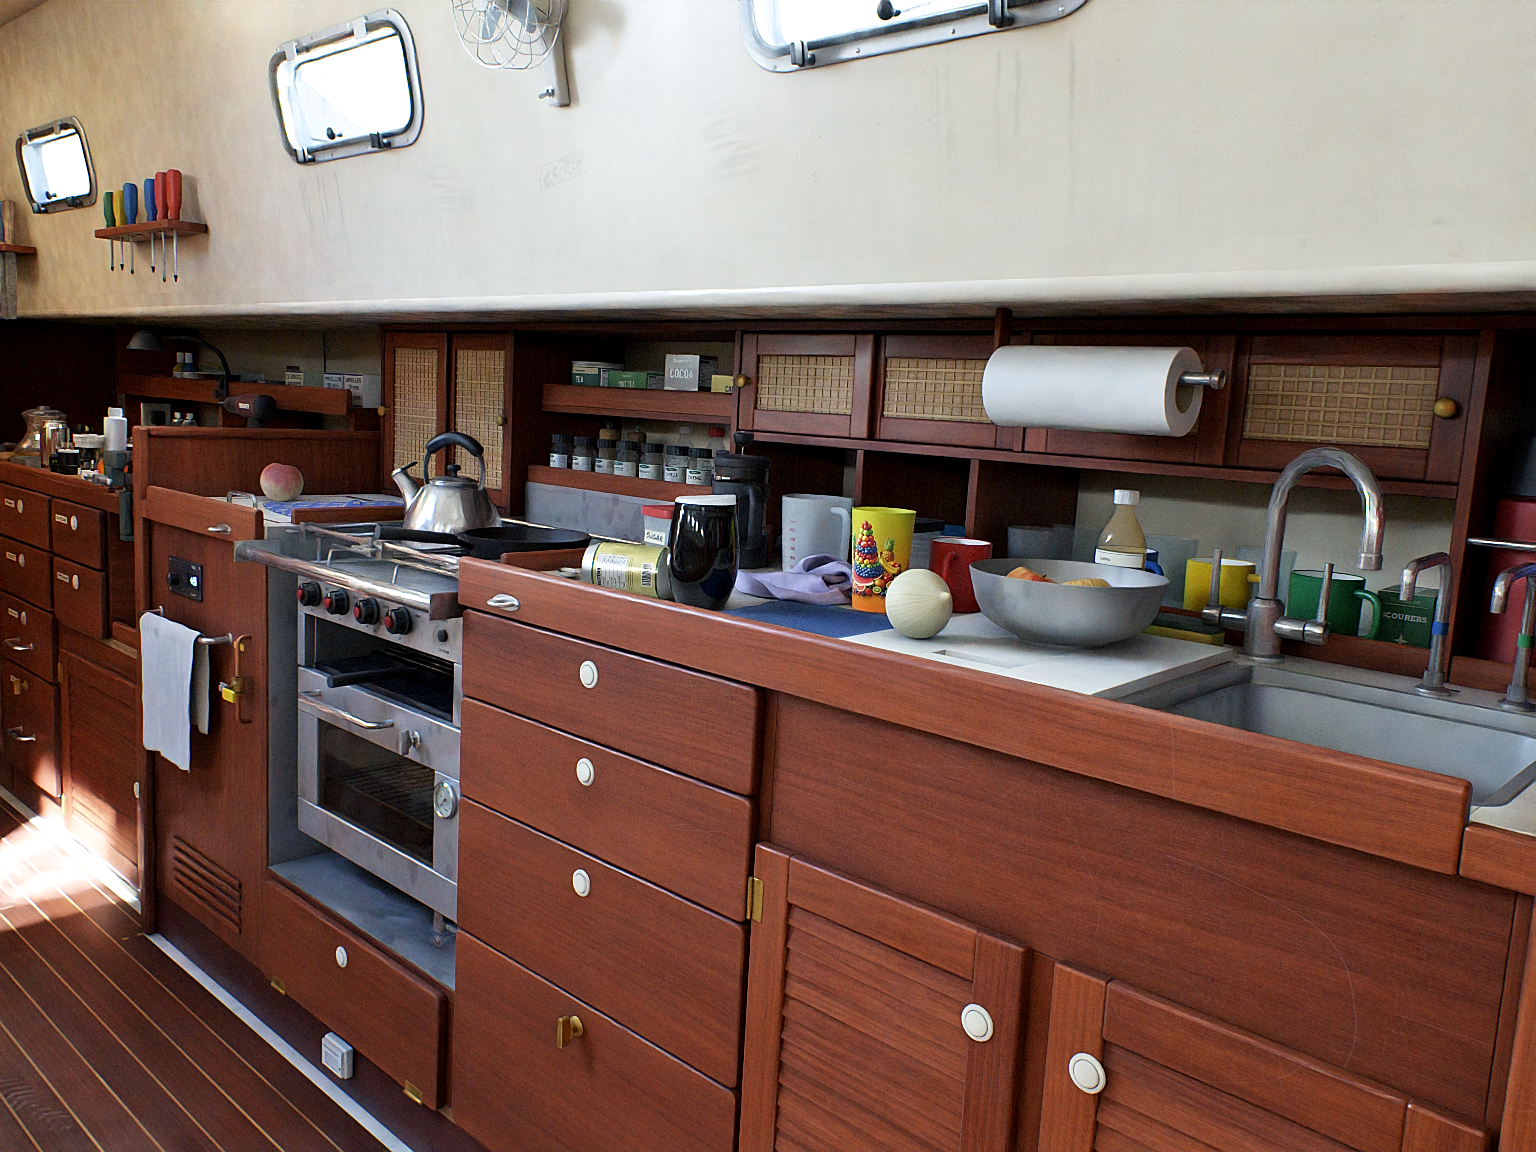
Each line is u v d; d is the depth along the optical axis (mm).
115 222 2684
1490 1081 821
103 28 2568
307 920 1987
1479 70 925
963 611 1534
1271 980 918
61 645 2892
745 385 1929
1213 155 1074
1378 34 964
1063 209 1185
